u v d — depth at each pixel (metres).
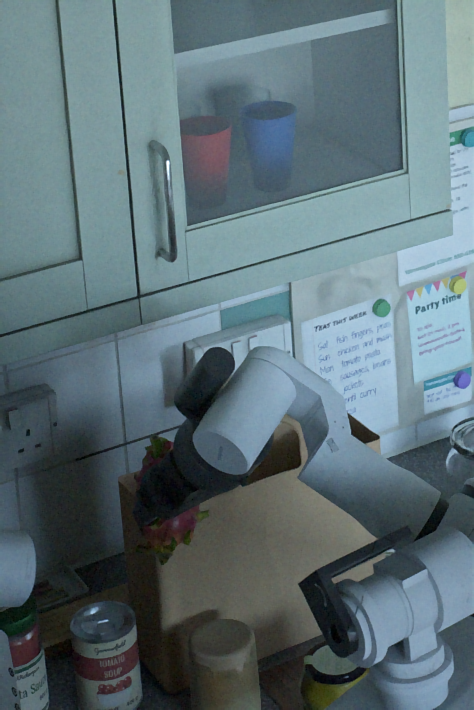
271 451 2.315
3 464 2.321
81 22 1.933
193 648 2.104
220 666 2.089
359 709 1.376
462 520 1.785
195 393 1.843
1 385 2.333
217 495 2.155
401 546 1.810
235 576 2.197
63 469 2.410
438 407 2.720
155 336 2.439
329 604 1.329
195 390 1.840
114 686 2.135
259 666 2.234
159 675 2.202
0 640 1.543
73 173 1.972
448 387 2.722
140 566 2.189
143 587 2.193
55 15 1.924
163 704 2.171
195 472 1.885
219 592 2.190
